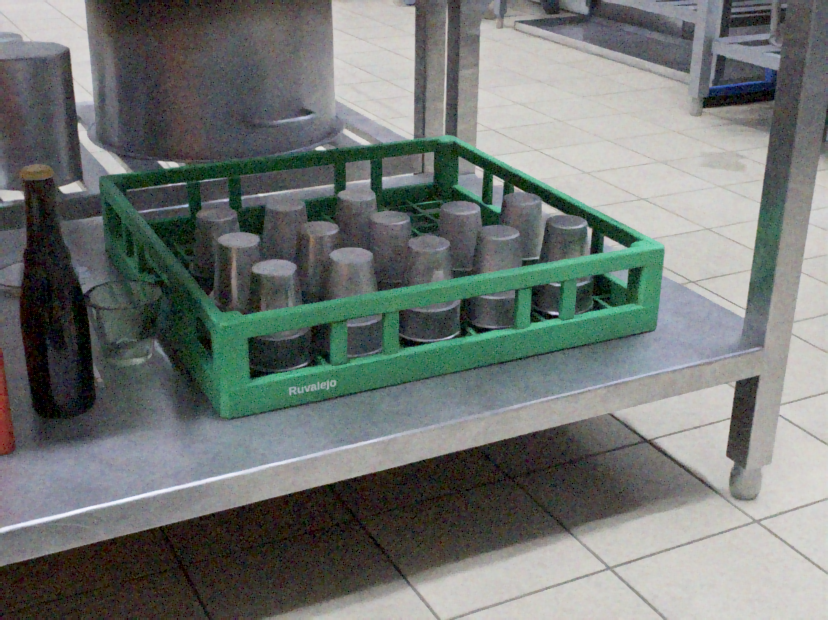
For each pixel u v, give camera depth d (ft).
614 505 4.393
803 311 6.097
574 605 3.842
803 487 4.524
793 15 3.748
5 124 5.444
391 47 12.484
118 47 5.973
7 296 4.478
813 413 5.076
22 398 3.722
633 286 4.187
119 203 4.496
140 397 3.737
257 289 3.734
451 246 4.327
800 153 3.866
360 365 3.740
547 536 4.202
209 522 4.258
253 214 5.136
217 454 3.418
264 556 4.071
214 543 4.138
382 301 3.688
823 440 4.862
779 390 4.254
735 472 4.414
